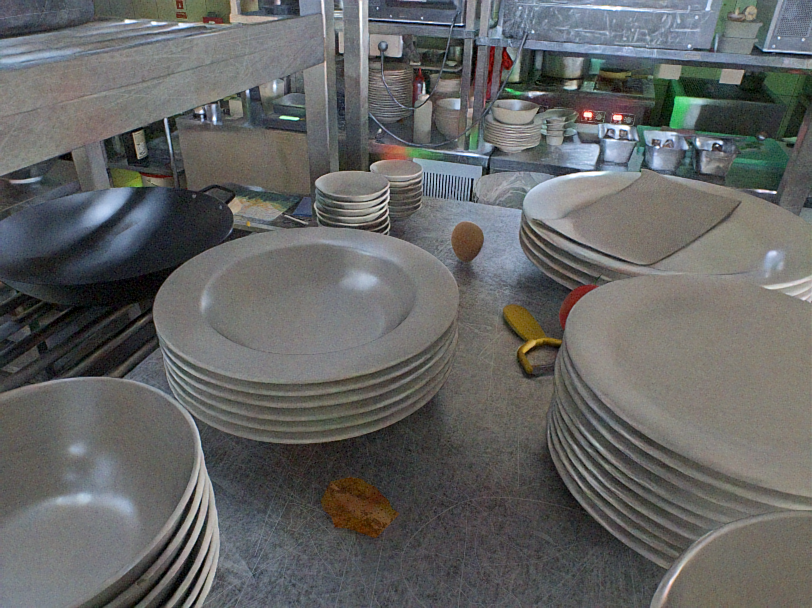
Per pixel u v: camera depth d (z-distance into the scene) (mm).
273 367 414
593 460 403
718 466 326
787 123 3996
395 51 2318
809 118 744
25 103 445
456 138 2386
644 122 3582
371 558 398
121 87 532
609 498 392
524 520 428
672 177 877
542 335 619
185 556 275
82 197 1015
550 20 2122
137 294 807
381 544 408
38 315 875
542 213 754
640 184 861
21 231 930
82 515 325
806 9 1919
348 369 412
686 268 662
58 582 291
